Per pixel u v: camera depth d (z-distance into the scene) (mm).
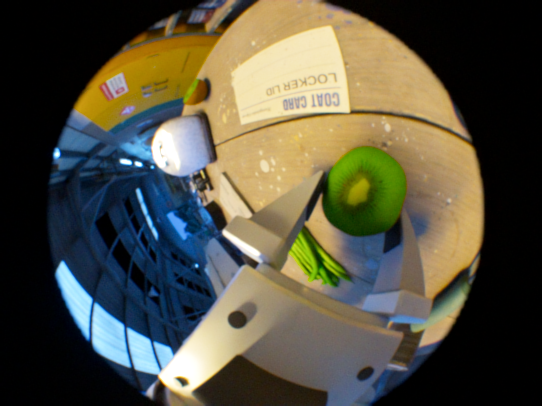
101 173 1584
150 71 297
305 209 64
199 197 731
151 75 354
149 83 439
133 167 3913
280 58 52
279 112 91
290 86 68
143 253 5259
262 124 116
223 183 268
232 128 155
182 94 1022
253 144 145
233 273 2814
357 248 106
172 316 4682
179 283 8630
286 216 58
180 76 625
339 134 70
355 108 51
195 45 291
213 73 105
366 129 54
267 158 141
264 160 147
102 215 2325
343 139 70
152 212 10806
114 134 1096
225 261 3216
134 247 4659
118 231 3449
